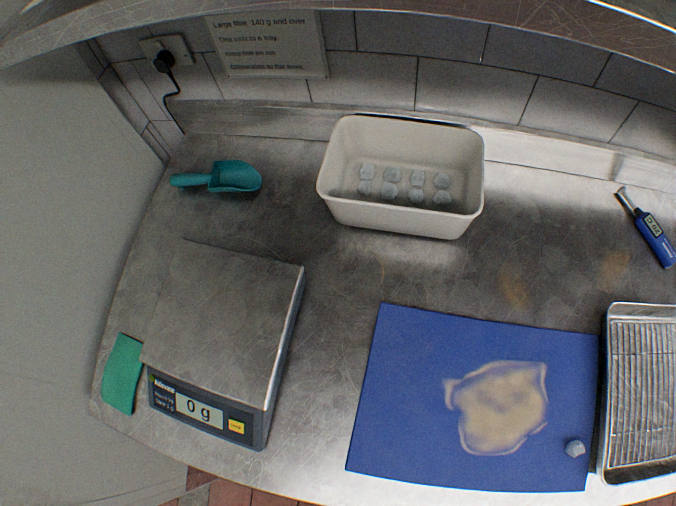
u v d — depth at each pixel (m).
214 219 0.629
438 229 0.570
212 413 0.428
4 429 0.256
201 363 0.435
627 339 0.530
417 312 0.545
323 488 0.426
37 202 0.394
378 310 0.549
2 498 0.190
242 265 0.508
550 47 0.457
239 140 0.720
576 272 0.593
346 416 0.480
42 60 0.341
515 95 0.559
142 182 0.689
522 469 0.429
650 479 0.374
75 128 0.461
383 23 0.468
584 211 0.652
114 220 0.608
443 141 0.614
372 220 0.577
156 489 0.675
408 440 0.454
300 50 0.520
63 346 0.452
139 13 0.162
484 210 0.648
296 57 0.535
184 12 0.165
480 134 0.634
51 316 0.429
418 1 0.156
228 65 0.556
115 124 0.569
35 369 0.369
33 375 0.361
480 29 0.455
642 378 0.482
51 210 0.430
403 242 0.616
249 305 0.479
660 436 0.442
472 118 0.623
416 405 0.479
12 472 0.238
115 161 0.589
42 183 0.401
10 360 0.312
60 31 0.162
